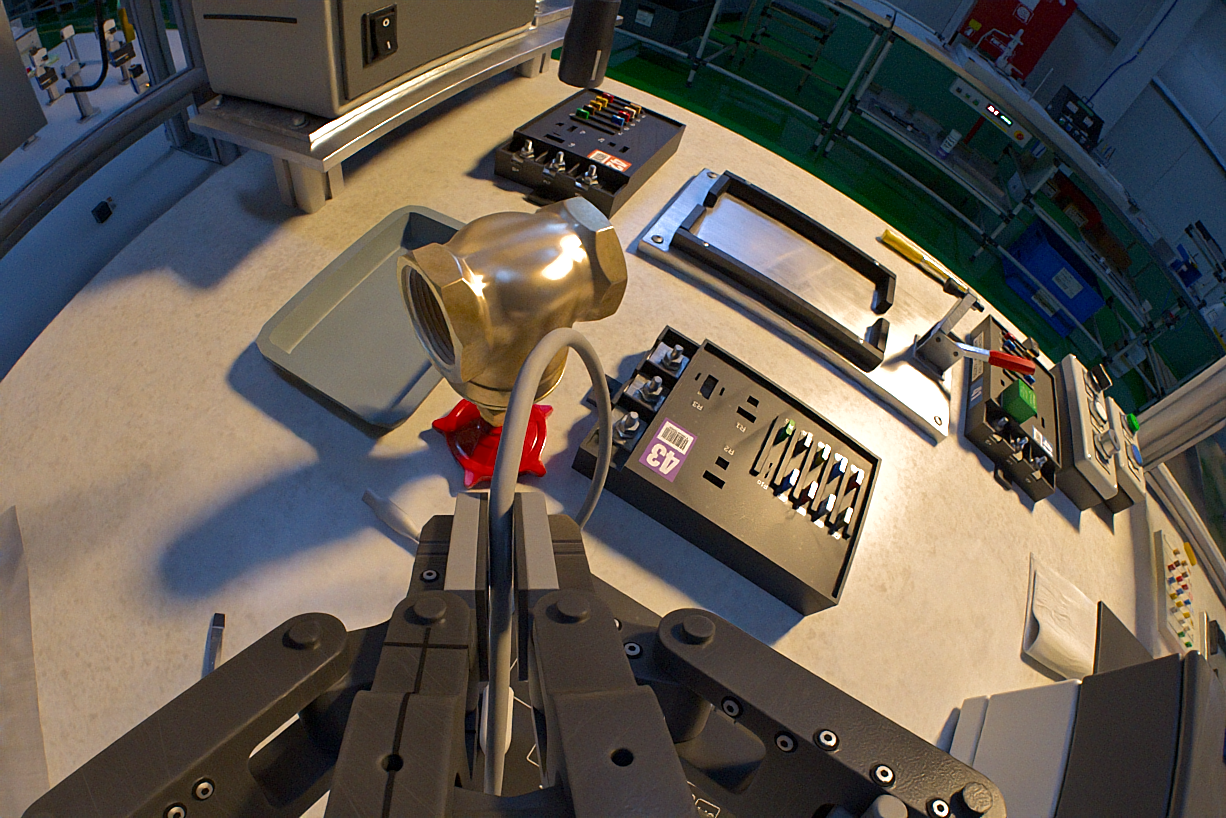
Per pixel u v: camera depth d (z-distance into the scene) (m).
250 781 0.057
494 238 0.169
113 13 2.620
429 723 0.054
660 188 0.428
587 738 0.055
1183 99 1.535
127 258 0.309
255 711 0.057
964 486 0.367
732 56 2.873
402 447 0.293
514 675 0.225
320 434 0.287
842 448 0.313
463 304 0.161
